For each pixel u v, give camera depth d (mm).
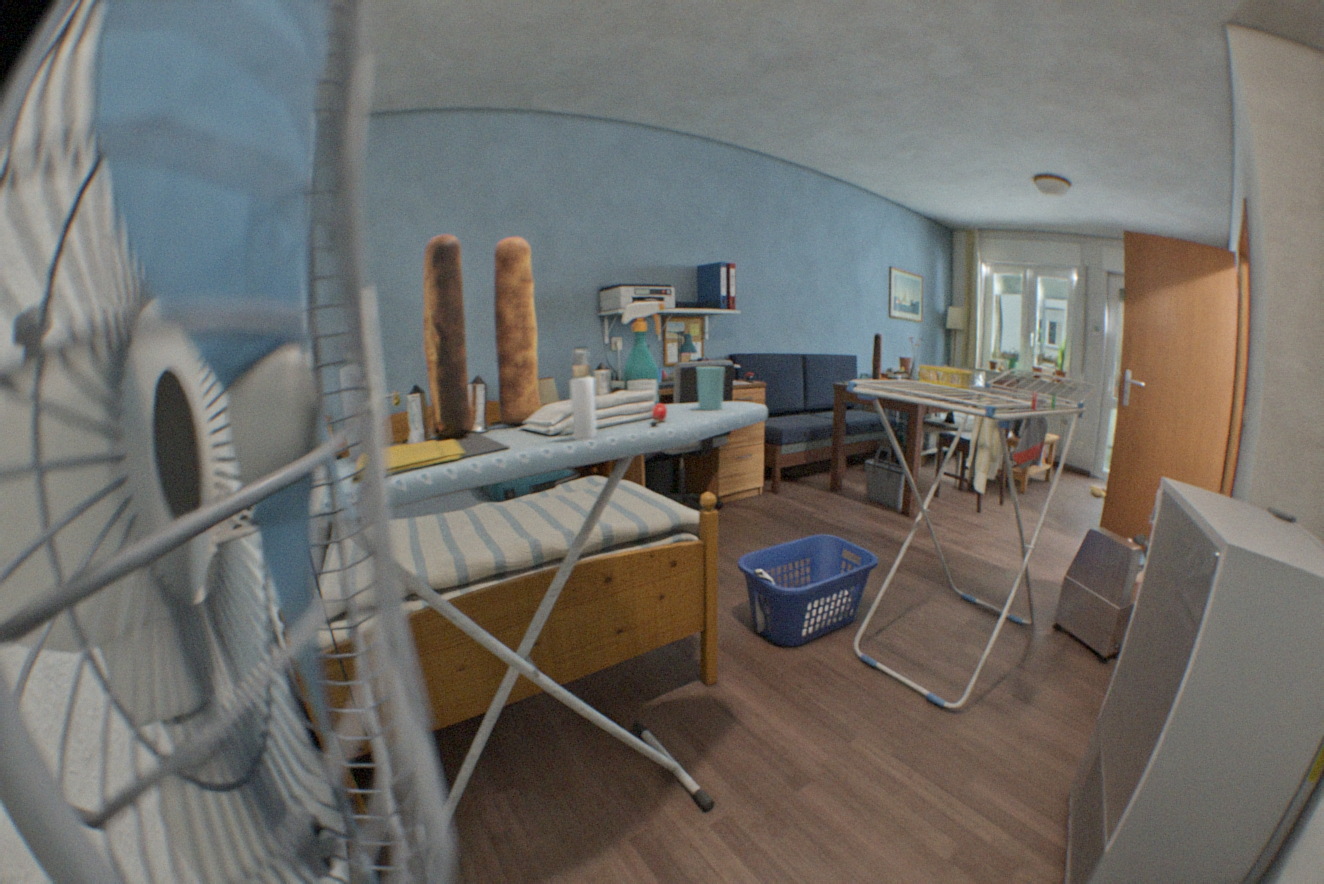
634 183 3080
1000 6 1157
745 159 3501
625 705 1683
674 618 1613
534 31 1622
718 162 3381
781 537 3027
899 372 3891
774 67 2125
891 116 2570
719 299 3429
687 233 3435
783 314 4171
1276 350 862
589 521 1100
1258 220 834
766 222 3797
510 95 2236
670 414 1087
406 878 191
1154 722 693
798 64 2067
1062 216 3679
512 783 1348
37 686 127
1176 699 615
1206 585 571
